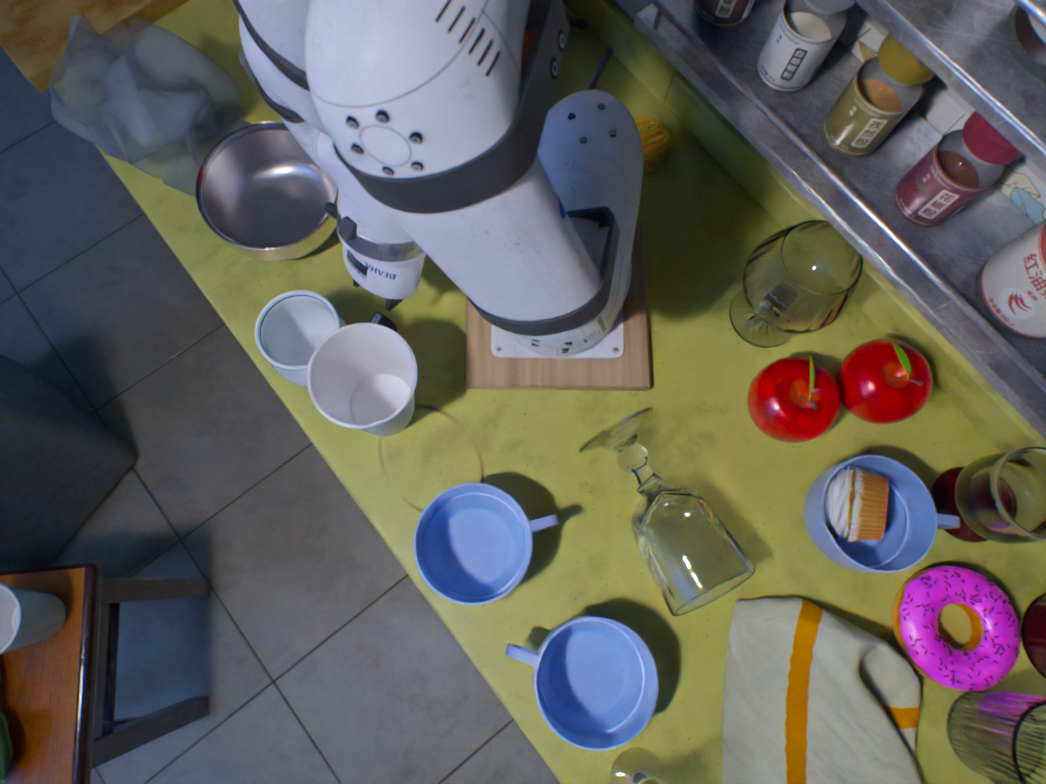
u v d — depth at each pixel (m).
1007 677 0.630
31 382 1.322
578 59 0.795
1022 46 0.371
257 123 0.695
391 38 0.229
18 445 1.084
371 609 1.348
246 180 0.732
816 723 0.600
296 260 0.723
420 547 0.617
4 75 1.646
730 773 0.604
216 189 0.703
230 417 1.441
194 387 1.456
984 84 0.373
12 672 0.900
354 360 0.635
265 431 1.435
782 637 0.617
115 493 1.396
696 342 0.708
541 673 0.610
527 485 0.667
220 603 1.346
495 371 0.682
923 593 0.615
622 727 0.585
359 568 1.367
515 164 0.271
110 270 1.521
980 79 0.374
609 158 0.426
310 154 0.520
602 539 0.655
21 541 1.228
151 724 1.085
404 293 0.593
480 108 0.249
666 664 0.627
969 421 0.692
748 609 0.629
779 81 0.531
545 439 0.679
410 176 0.268
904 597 0.622
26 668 0.902
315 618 1.341
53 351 1.471
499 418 0.684
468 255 0.321
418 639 1.335
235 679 1.310
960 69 0.376
